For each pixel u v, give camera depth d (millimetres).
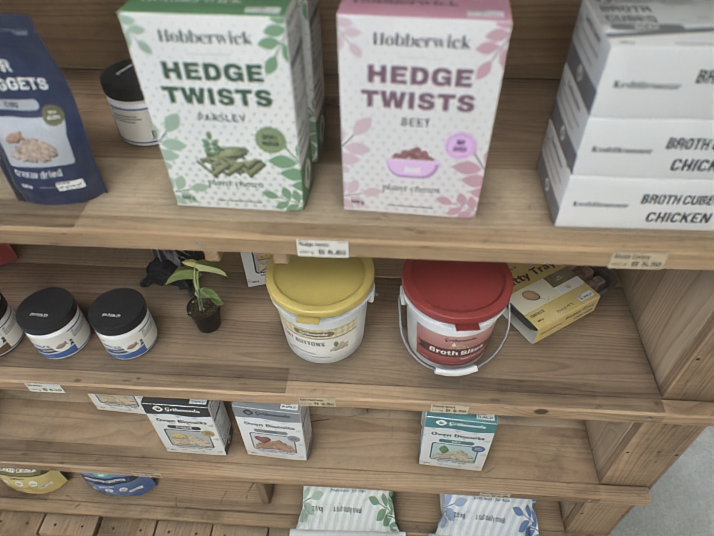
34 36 556
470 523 1321
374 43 535
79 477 1457
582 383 928
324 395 916
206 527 1386
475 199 655
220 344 991
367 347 983
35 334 915
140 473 1188
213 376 945
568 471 1169
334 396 915
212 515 1386
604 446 1136
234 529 1382
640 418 898
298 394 918
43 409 1283
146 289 1084
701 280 809
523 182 727
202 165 650
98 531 1401
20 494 1427
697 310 817
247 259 1032
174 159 648
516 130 813
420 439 1183
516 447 1207
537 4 826
